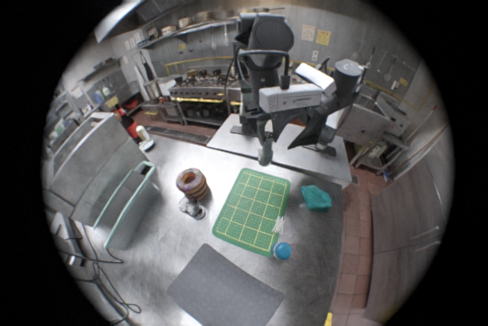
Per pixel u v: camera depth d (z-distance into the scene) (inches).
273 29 4.43
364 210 46.56
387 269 21.66
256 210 17.07
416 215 19.15
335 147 26.03
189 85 62.43
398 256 20.07
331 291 10.21
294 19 36.76
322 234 14.69
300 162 23.62
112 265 11.04
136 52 67.01
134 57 71.28
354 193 52.20
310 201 16.69
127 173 17.68
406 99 36.90
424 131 32.50
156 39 50.12
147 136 26.30
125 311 7.30
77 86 47.72
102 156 12.78
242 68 14.91
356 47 35.01
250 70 7.78
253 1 33.98
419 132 36.32
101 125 11.53
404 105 39.74
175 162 22.77
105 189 13.96
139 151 19.18
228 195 18.51
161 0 30.38
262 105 6.22
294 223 15.89
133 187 15.22
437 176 14.03
